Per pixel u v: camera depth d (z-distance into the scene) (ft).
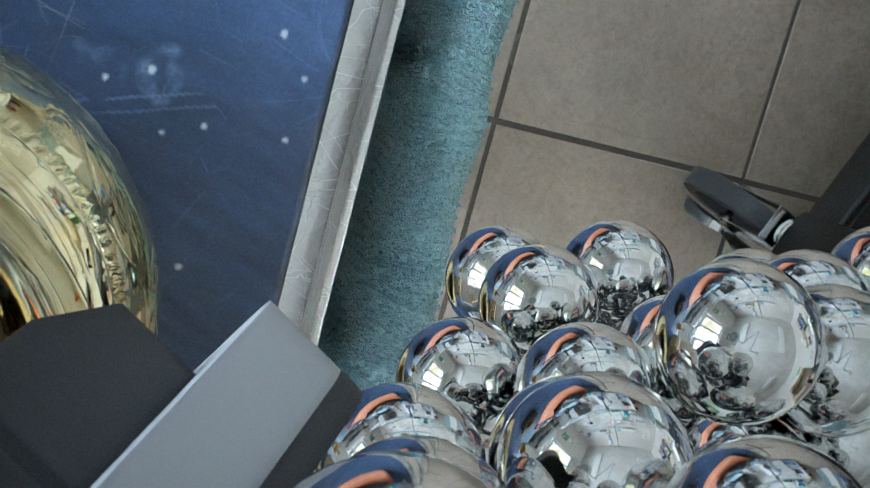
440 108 1.410
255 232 1.261
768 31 4.161
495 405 0.348
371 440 0.266
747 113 4.219
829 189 3.787
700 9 4.066
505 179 4.020
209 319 1.271
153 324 0.999
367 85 1.416
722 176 3.924
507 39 3.897
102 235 0.926
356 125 1.429
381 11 1.422
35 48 1.153
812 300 0.284
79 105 0.983
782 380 0.273
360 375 1.471
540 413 0.234
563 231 4.130
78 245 0.906
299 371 0.185
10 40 1.145
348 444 0.269
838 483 0.202
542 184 4.063
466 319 0.361
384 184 1.451
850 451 0.329
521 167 4.025
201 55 1.199
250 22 1.205
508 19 1.420
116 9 1.165
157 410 0.178
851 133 4.363
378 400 0.274
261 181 1.249
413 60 1.535
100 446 0.166
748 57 4.164
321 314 1.438
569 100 4.013
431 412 0.272
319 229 1.479
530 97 3.971
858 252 0.389
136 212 0.977
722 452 0.209
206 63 1.203
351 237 1.565
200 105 1.212
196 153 1.223
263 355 0.181
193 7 1.185
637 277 0.407
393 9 1.373
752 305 0.274
